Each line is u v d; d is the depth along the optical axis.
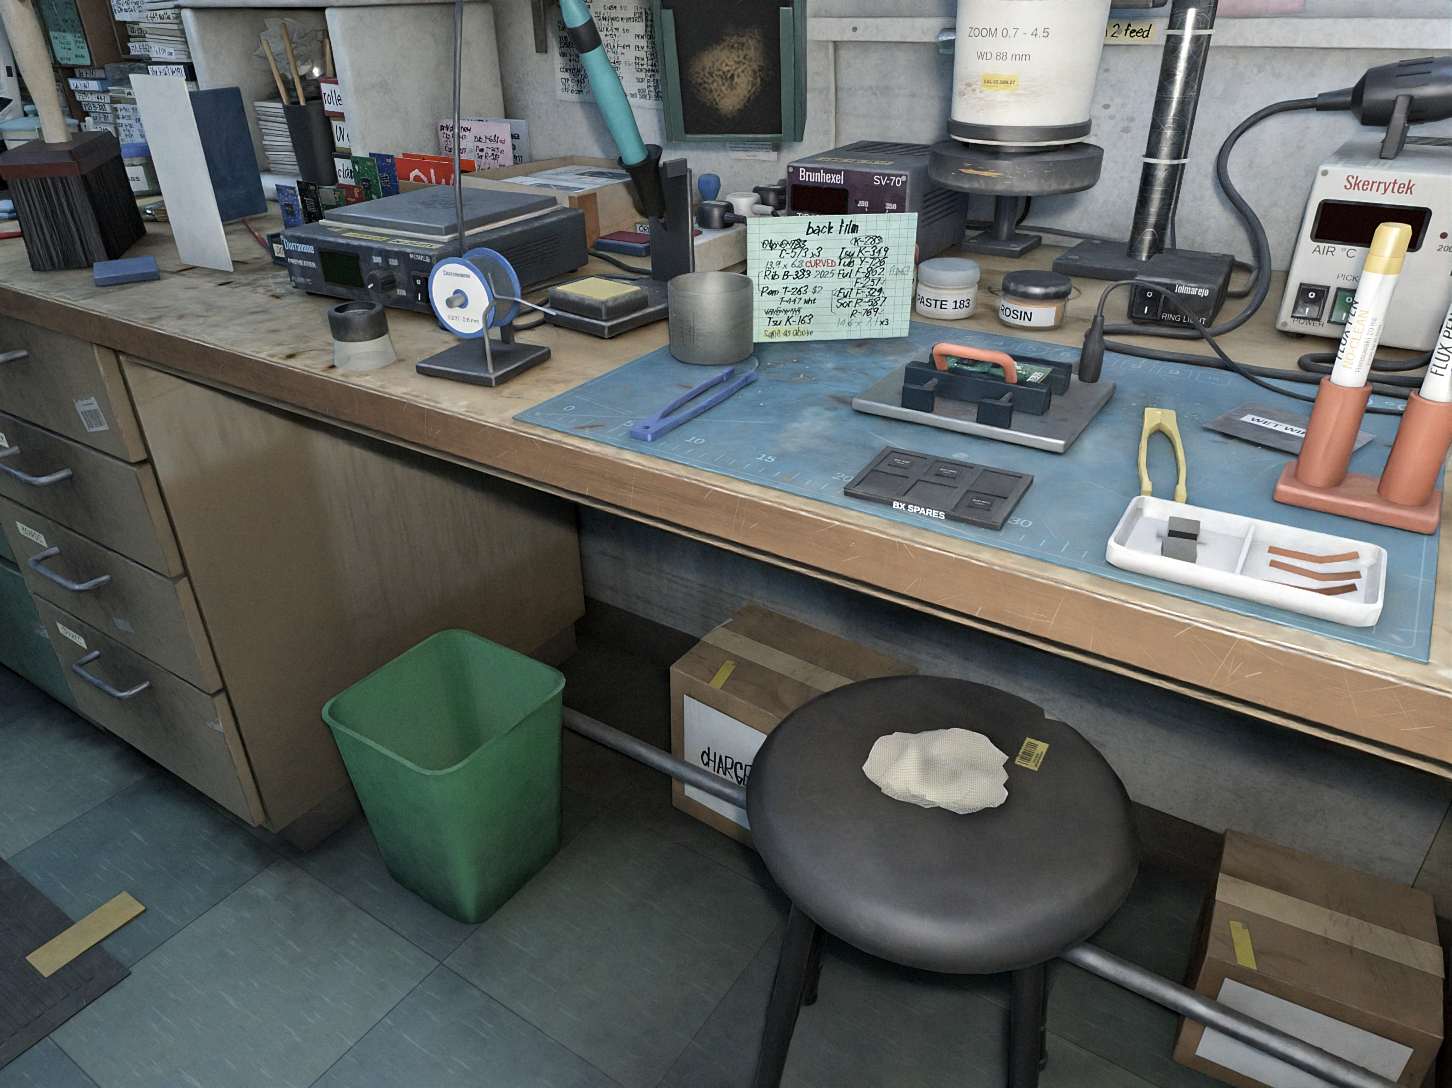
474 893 1.194
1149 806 1.256
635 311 0.795
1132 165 0.963
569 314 0.793
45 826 1.383
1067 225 1.019
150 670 1.218
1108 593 0.449
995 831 0.714
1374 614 0.411
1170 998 0.969
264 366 0.756
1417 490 0.487
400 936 1.213
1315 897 1.030
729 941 1.198
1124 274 0.895
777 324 0.756
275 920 1.237
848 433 0.607
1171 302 0.768
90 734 1.554
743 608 1.395
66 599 1.282
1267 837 1.182
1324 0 0.830
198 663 1.122
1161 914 1.222
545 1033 1.097
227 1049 1.087
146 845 1.349
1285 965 0.960
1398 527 0.491
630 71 1.229
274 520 1.147
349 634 1.283
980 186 0.541
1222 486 0.535
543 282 0.936
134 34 1.408
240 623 1.145
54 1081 1.058
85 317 0.887
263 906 1.256
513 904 1.252
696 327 0.706
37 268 1.001
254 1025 1.112
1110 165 0.974
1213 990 0.990
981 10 0.515
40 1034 1.103
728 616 1.539
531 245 0.892
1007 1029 1.092
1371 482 0.514
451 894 1.197
